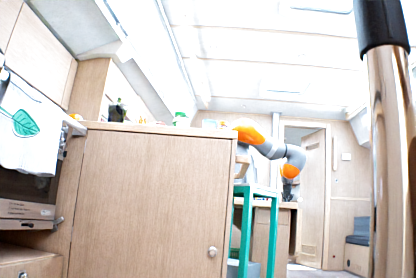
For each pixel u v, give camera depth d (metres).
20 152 0.825
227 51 2.707
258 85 3.338
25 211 0.962
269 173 4.011
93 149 1.241
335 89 3.225
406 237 0.162
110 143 1.244
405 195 0.168
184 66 3.058
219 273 1.096
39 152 0.904
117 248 1.135
